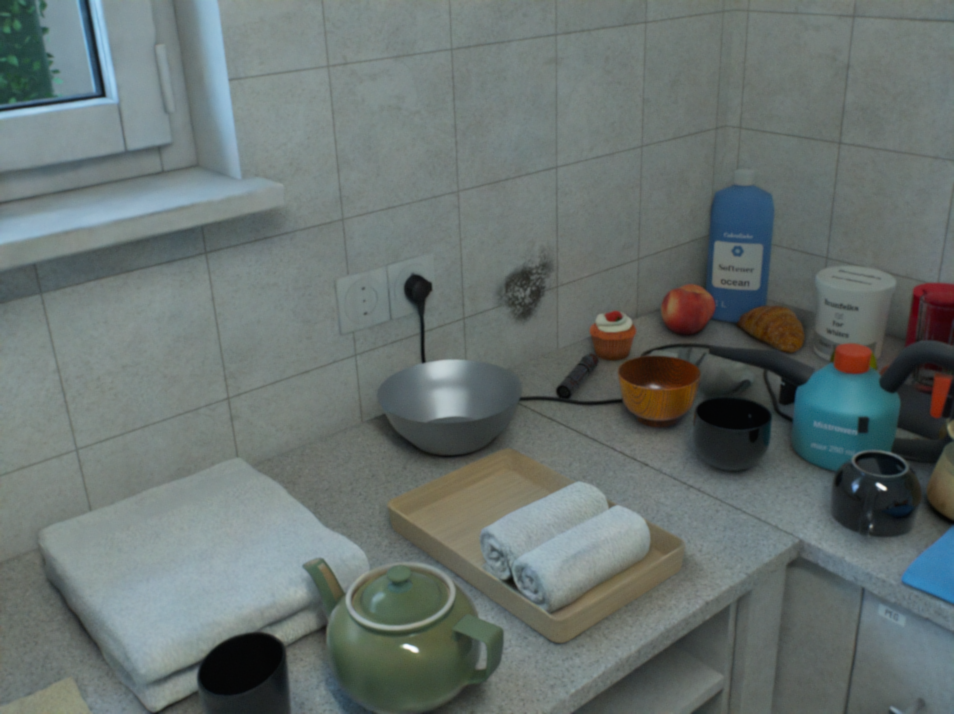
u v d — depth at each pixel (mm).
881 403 1248
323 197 1319
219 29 1166
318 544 1048
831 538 1149
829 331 1570
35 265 1106
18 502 1173
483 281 1549
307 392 1395
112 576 1010
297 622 1006
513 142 1505
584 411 1463
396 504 1200
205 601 966
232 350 1298
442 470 1322
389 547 1165
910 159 1578
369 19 1286
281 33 1213
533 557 1033
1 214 1124
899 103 1565
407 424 1307
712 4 1704
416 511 1222
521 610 1026
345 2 1257
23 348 1124
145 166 1267
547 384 1551
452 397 1462
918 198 1586
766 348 1646
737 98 1792
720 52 1754
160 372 1242
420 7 1330
